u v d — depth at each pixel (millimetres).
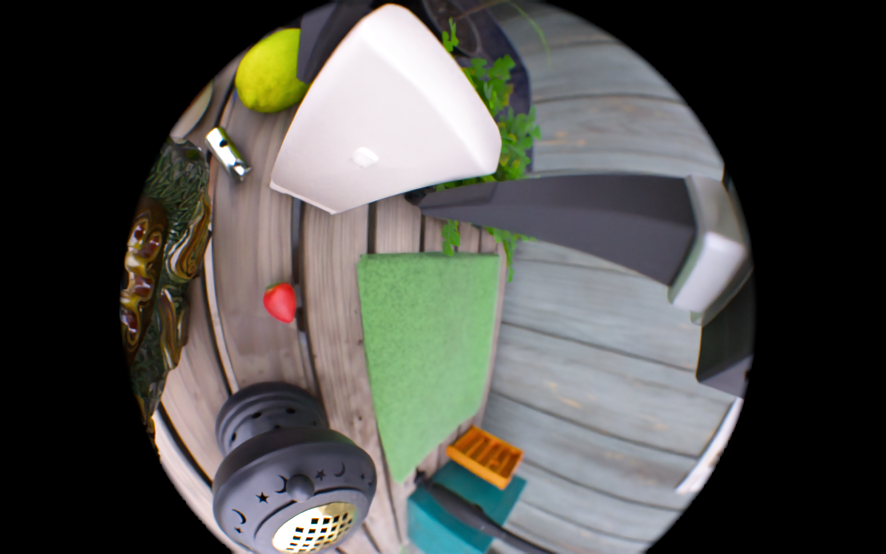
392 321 217
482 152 52
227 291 98
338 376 181
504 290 489
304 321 158
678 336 241
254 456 62
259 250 111
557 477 423
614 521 293
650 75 130
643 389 293
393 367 230
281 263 126
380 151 57
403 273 215
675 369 241
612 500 308
